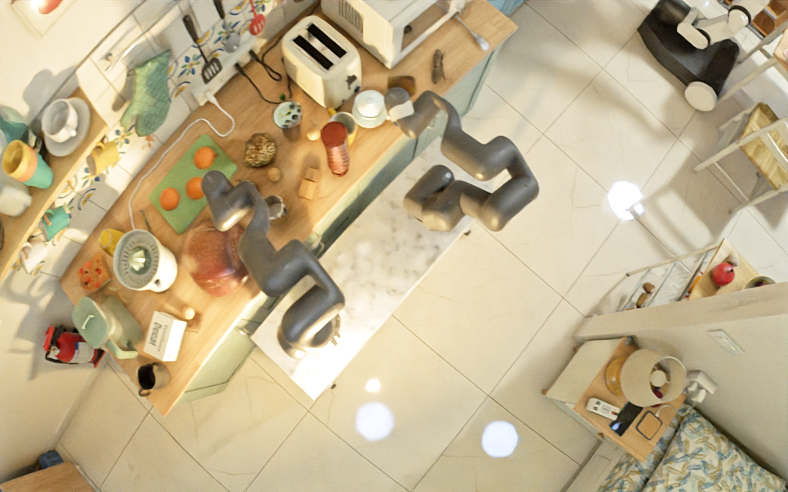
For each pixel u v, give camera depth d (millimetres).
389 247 1758
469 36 1782
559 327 2555
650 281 2742
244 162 1474
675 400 2042
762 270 2979
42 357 1296
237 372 1988
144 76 1023
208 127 1465
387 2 1430
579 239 2675
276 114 1402
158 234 1357
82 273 1224
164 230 1366
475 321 2448
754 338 1386
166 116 1234
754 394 1682
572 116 2807
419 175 1835
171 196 1356
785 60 2392
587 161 2776
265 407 2095
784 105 3337
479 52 1779
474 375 2396
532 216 2629
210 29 1234
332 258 1696
